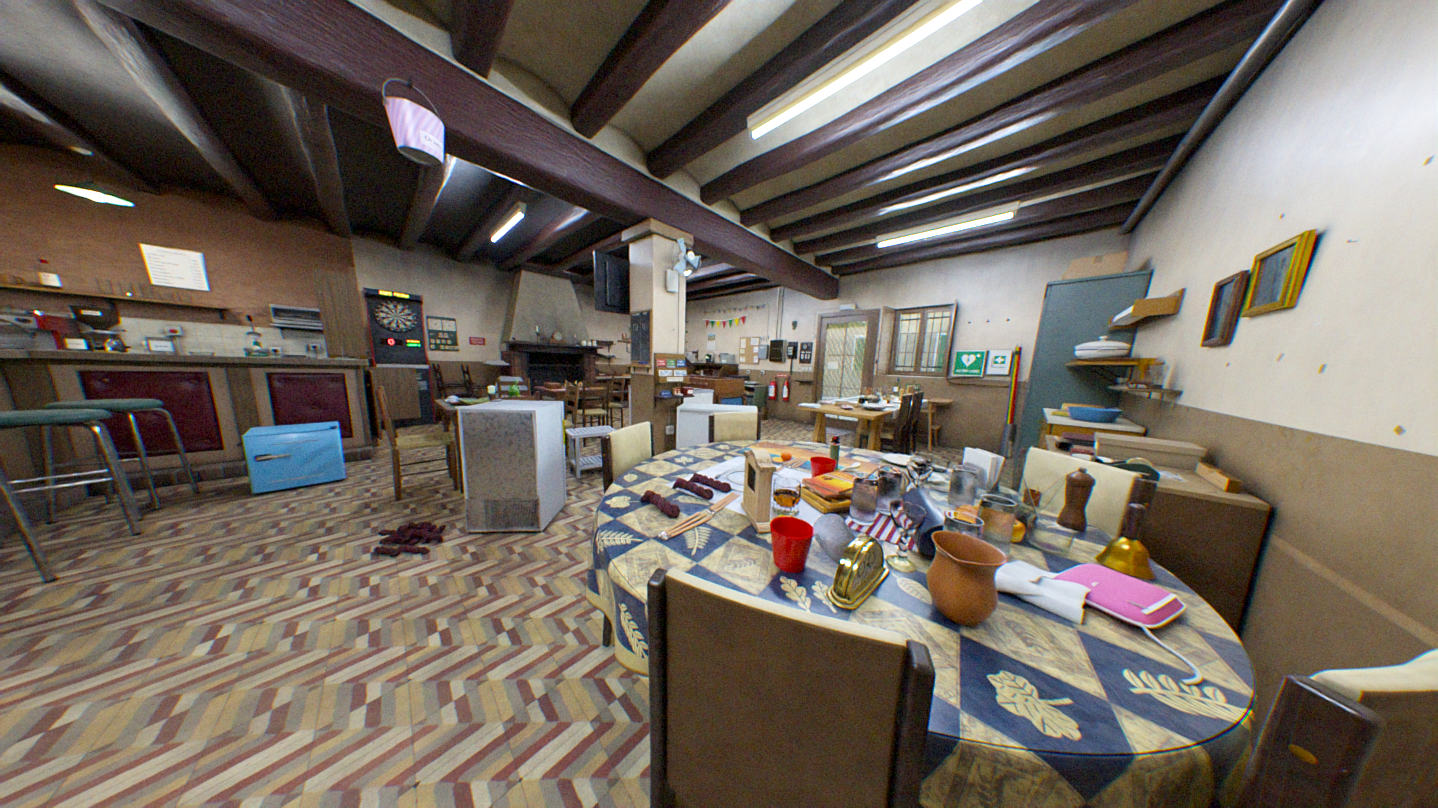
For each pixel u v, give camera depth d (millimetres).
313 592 1662
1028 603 643
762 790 435
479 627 1453
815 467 1207
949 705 445
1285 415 1117
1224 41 1731
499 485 2151
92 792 986
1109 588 650
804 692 390
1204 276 1830
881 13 1527
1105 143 2379
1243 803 386
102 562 1922
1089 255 3913
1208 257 1838
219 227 4203
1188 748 424
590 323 7552
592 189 2466
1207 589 1172
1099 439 1577
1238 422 1319
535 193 3224
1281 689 362
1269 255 1308
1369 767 362
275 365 3259
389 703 1152
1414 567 761
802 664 381
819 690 384
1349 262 1036
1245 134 1809
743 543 810
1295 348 1137
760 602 395
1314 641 924
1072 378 3002
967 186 2883
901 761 359
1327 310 1061
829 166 2901
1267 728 370
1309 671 928
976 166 2786
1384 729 332
